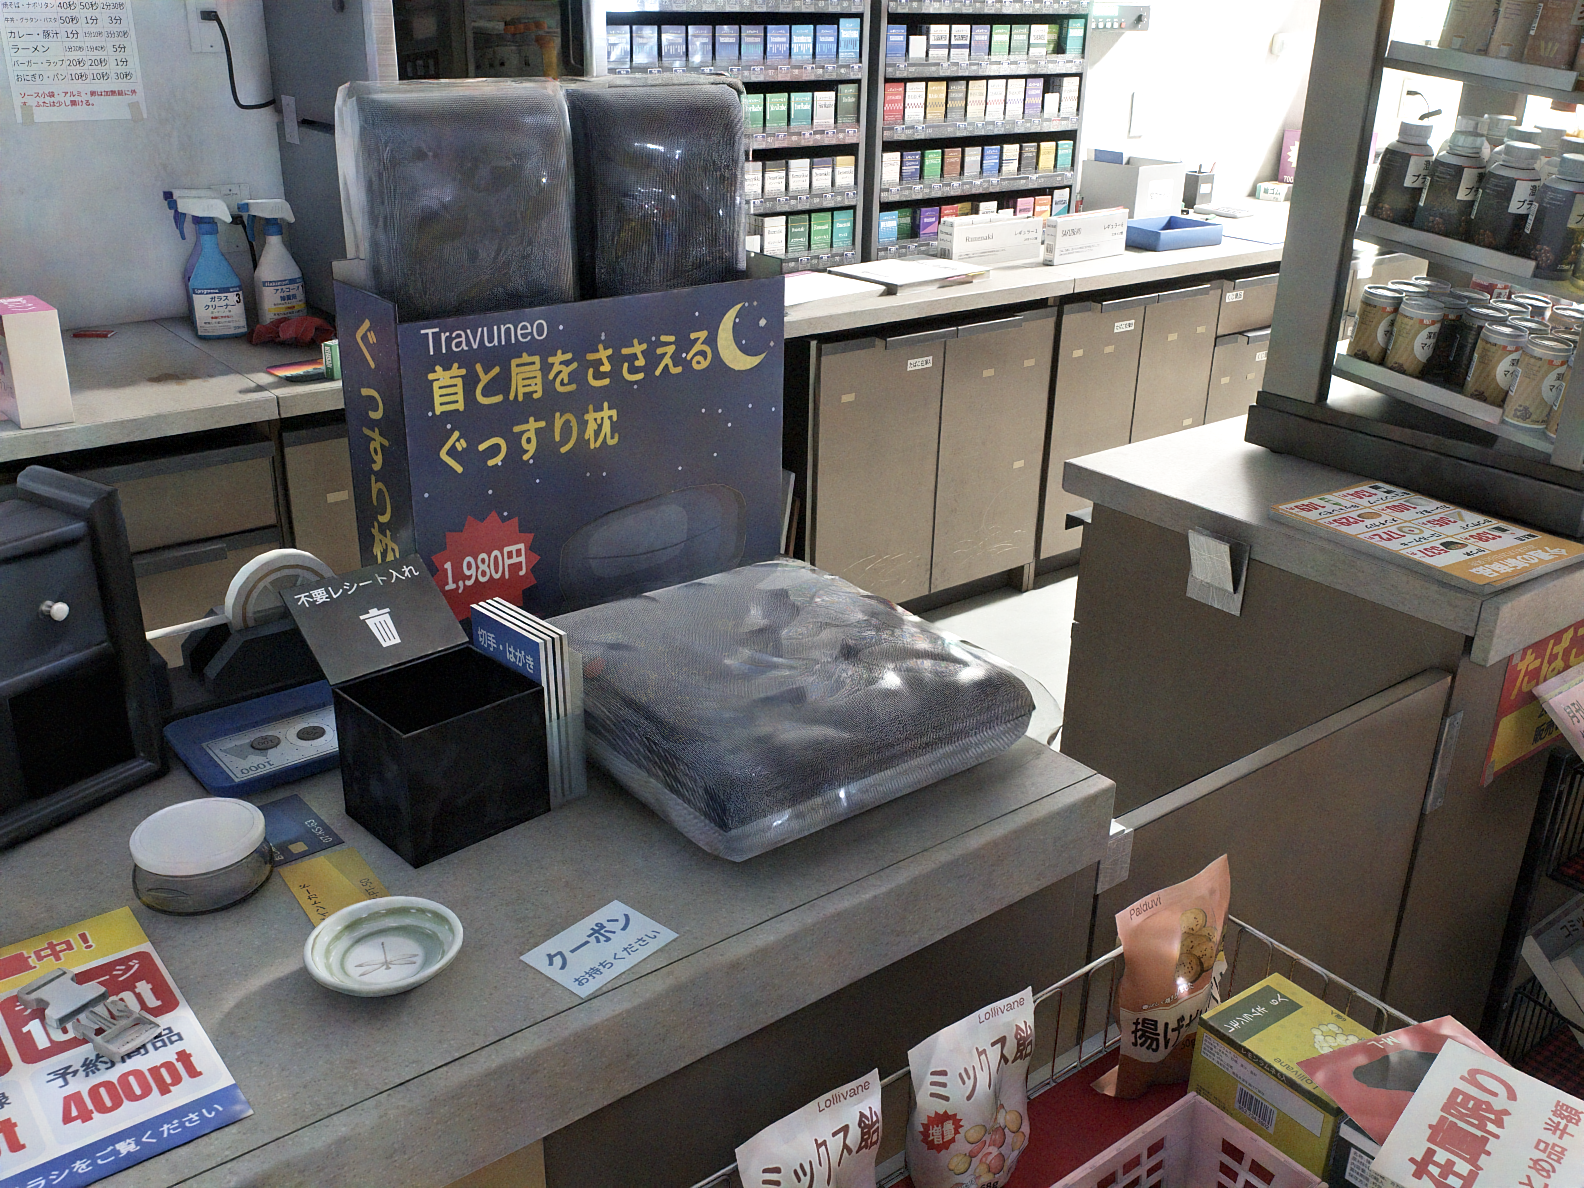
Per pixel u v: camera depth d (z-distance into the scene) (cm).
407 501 117.9
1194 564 177.8
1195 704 184.5
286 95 259.1
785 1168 87.8
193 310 251.3
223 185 266.4
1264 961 148.9
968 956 115.0
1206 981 110.8
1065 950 123.8
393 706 108.3
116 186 256.0
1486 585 152.3
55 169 249.2
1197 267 350.6
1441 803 163.2
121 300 262.5
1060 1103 111.0
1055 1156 106.0
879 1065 112.2
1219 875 113.1
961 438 323.6
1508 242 170.8
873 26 312.6
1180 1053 112.4
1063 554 371.5
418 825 100.9
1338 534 165.9
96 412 210.8
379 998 89.0
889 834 107.4
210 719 118.8
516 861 103.1
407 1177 82.3
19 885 99.1
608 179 122.1
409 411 114.6
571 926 96.0
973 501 332.9
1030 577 358.1
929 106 327.0
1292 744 139.3
